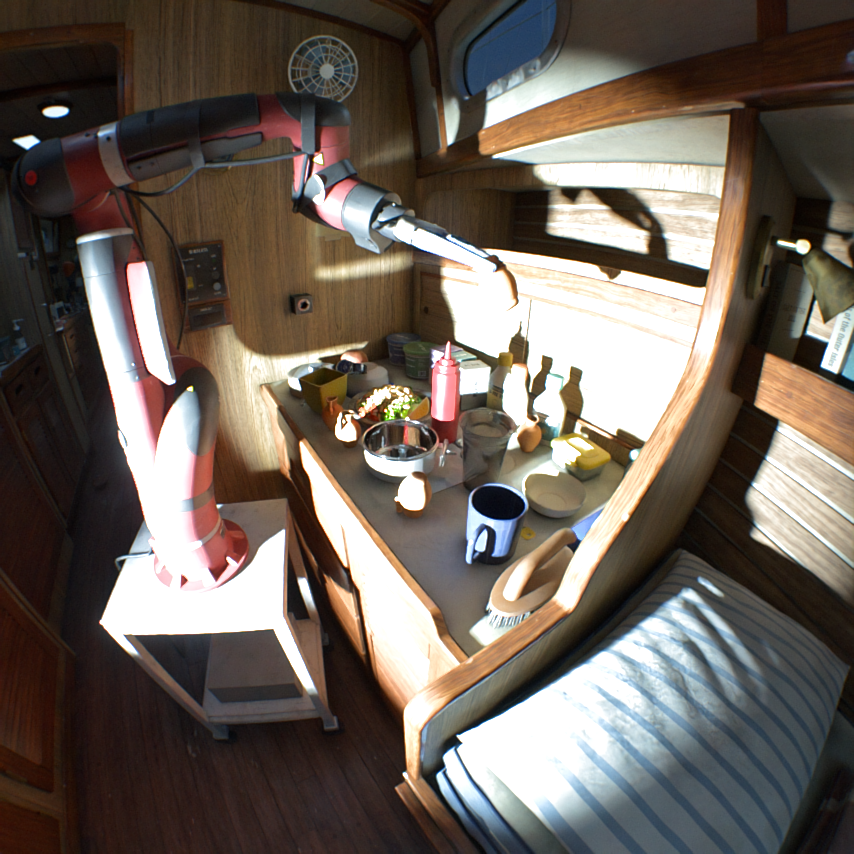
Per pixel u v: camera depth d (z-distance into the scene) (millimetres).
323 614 1308
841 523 402
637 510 362
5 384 1092
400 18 676
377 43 765
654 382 635
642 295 587
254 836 613
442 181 934
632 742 270
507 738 319
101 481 1823
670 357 595
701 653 340
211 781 721
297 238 927
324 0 597
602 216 899
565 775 265
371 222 493
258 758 811
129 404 463
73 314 2547
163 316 810
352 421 742
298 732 902
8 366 1113
